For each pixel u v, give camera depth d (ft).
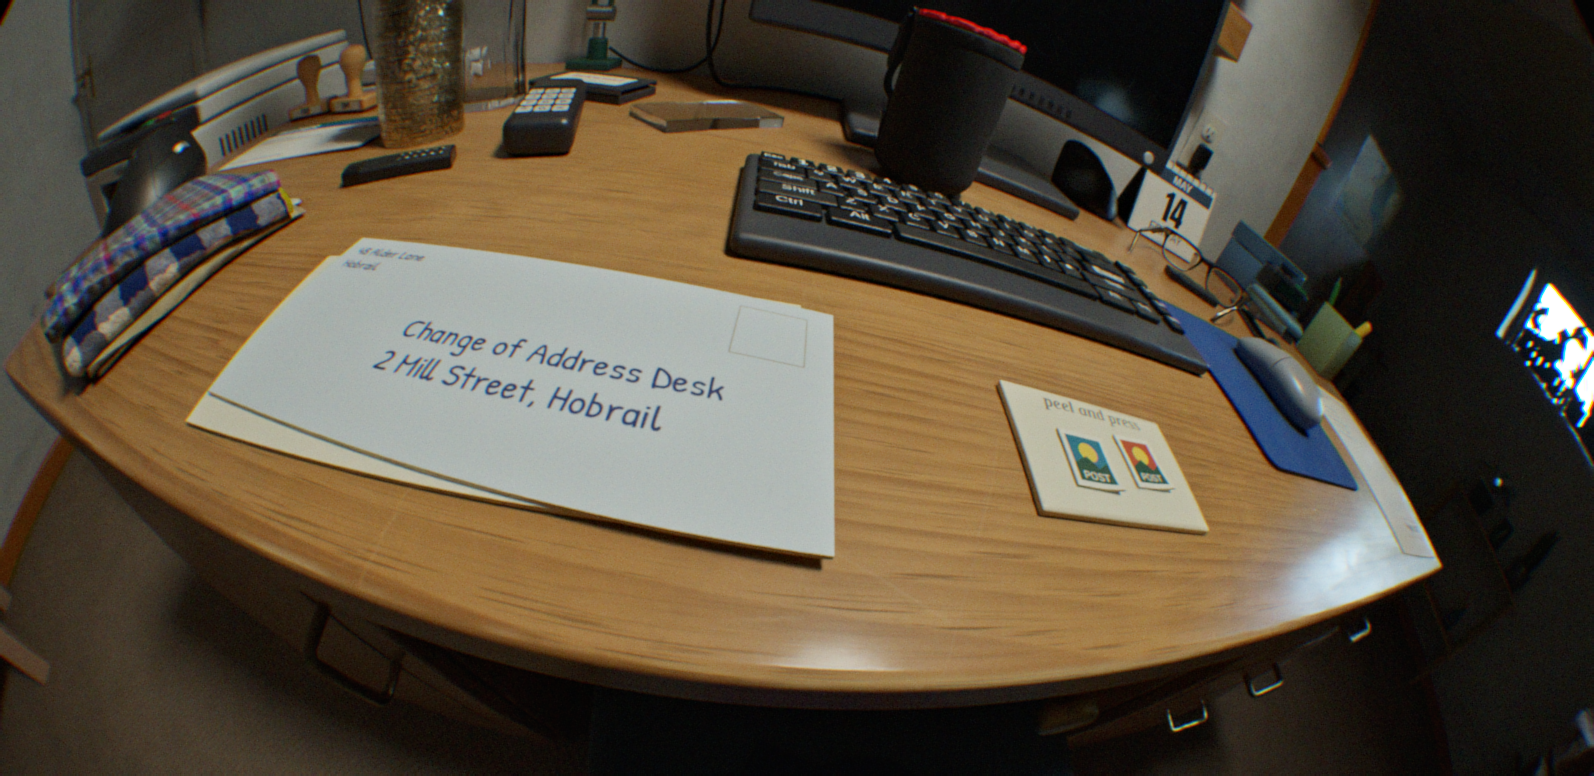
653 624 0.332
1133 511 0.513
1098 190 1.674
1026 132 1.987
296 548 0.269
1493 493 2.169
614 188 0.802
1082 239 1.339
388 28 0.610
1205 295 1.392
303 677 1.644
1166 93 1.217
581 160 0.876
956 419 0.566
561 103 0.886
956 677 0.352
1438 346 3.737
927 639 0.369
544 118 0.808
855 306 0.685
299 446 0.320
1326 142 3.584
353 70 0.923
